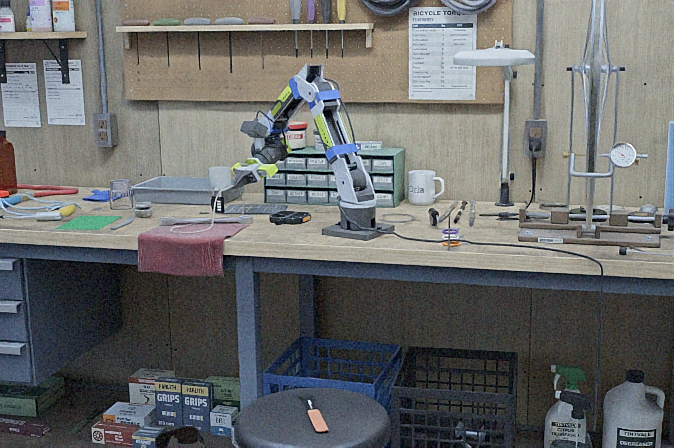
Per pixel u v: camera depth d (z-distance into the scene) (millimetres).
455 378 3022
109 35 3083
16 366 2706
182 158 3108
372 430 1958
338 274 2387
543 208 2730
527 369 2954
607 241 2298
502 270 2275
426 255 2282
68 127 3193
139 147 3140
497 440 2831
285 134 2854
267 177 2874
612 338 2864
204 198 2862
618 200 2773
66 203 2902
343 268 2380
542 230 2405
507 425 2494
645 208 2627
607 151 2752
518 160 2824
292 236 2448
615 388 2597
